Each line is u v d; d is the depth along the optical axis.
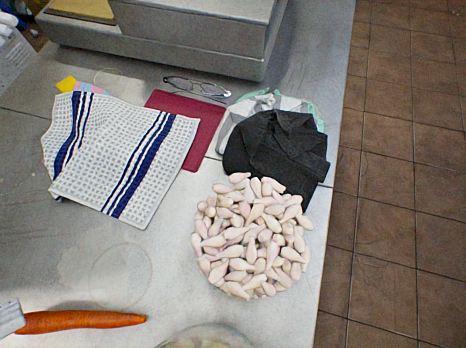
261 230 0.304
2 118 0.495
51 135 0.467
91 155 0.423
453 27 1.930
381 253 1.227
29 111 0.502
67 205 0.417
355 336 1.082
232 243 0.314
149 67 0.551
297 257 0.305
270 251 0.297
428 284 1.167
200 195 0.423
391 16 1.992
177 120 0.481
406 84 1.687
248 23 0.404
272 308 0.351
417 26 1.938
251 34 0.419
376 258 1.218
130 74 0.542
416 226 1.281
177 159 0.442
